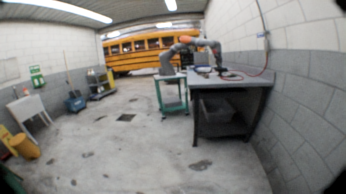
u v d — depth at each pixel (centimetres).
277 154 52.0
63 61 207.7
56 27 155.4
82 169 72.0
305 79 38.1
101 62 359.9
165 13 263.6
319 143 20.3
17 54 84.6
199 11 252.4
